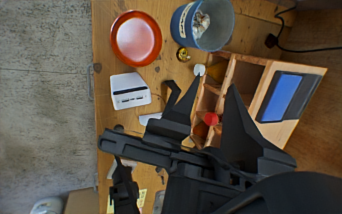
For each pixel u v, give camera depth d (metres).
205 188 0.091
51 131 1.283
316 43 0.473
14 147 1.240
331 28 0.440
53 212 1.436
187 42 0.350
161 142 0.111
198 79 0.149
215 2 0.326
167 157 0.119
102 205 0.583
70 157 1.440
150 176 0.604
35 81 1.101
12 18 0.931
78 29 1.059
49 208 1.442
